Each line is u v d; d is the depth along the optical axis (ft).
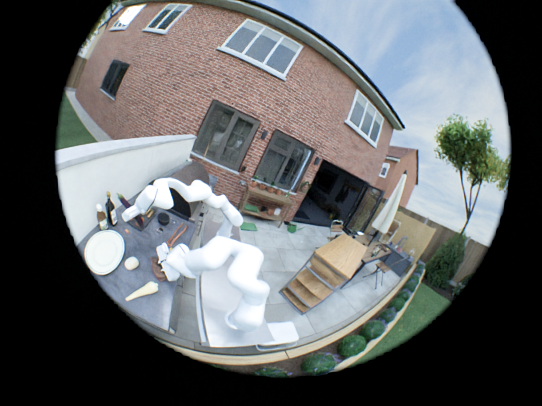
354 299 3.510
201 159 8.728
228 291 1.499
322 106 10.988
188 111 7.944
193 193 1.804
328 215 17.731
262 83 9.266
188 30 6.421
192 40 6.837
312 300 3.023
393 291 2.720
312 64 10.176
